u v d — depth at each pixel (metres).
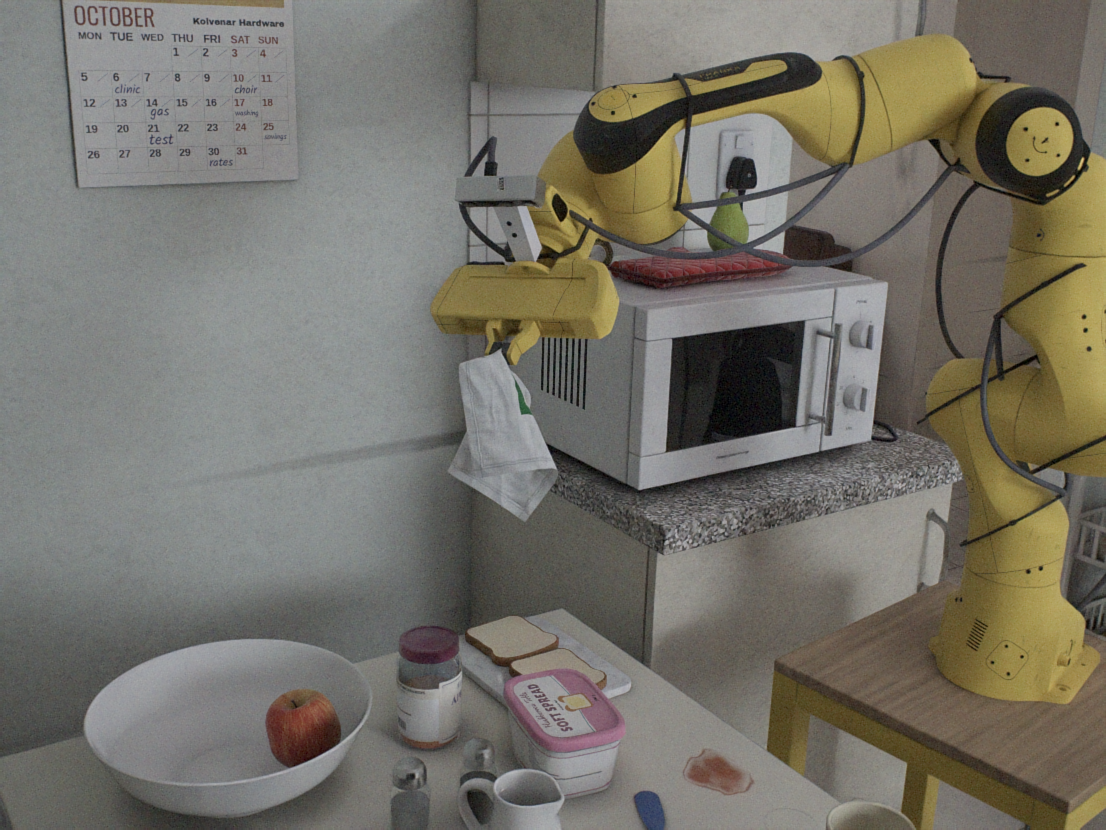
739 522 1.681
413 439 1.980
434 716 1.365
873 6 1.833
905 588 1.974
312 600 1.956
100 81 1.573
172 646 1.844
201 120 1.656
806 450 1.864
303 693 1.300
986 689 1.469
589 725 1.296
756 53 1.735
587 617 1.817
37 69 1.536
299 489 1.891
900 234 4.398
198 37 1.626
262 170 1.720
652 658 1.698
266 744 1.361
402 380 1.941
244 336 1.777
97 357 1.670
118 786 1.299
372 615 2.026
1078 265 1.319
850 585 1.895
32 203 1.574
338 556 1.961
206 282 1.726
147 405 1.726
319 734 1.265
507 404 1.243
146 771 1.276
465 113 1.878
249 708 1.392
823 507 1.769
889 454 1.925
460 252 1.937
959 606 1.504
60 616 1.737
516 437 1.244
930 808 1.861
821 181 4.681
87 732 1.223
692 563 1.692
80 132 1.576
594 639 1.648
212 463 1.802
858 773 2.037
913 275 4.375
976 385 1.418
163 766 1.300
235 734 1.369
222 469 1.813
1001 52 4.245
